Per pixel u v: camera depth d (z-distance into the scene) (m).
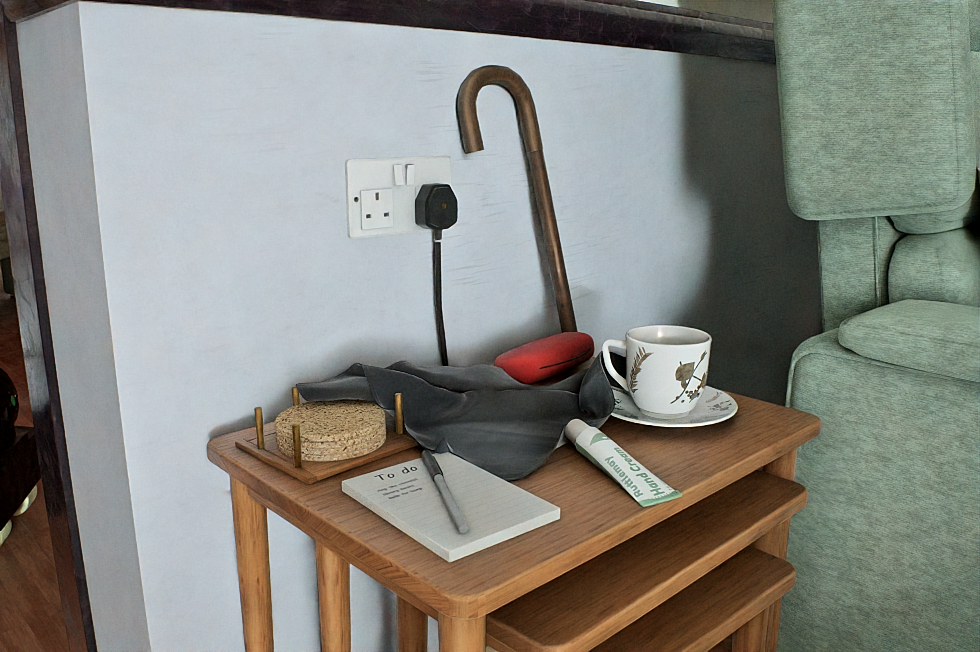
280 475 0.712
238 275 0.837
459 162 1.007
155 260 0.776
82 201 0.760
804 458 0.901
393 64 0.917
